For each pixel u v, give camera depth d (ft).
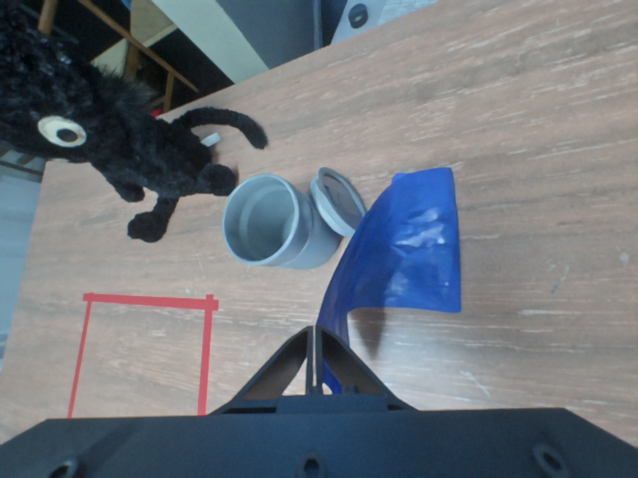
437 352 0.781
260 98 1.297
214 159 1.362
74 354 1.591
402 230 0.799
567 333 0.666
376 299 0.867
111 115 0.883
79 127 0.822
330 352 0.354
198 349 1.179
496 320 0.733
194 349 1.189
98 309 1.568
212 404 1.093
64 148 0.844
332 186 0.858
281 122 1.209
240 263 1.164
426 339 0.799
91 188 1.872
